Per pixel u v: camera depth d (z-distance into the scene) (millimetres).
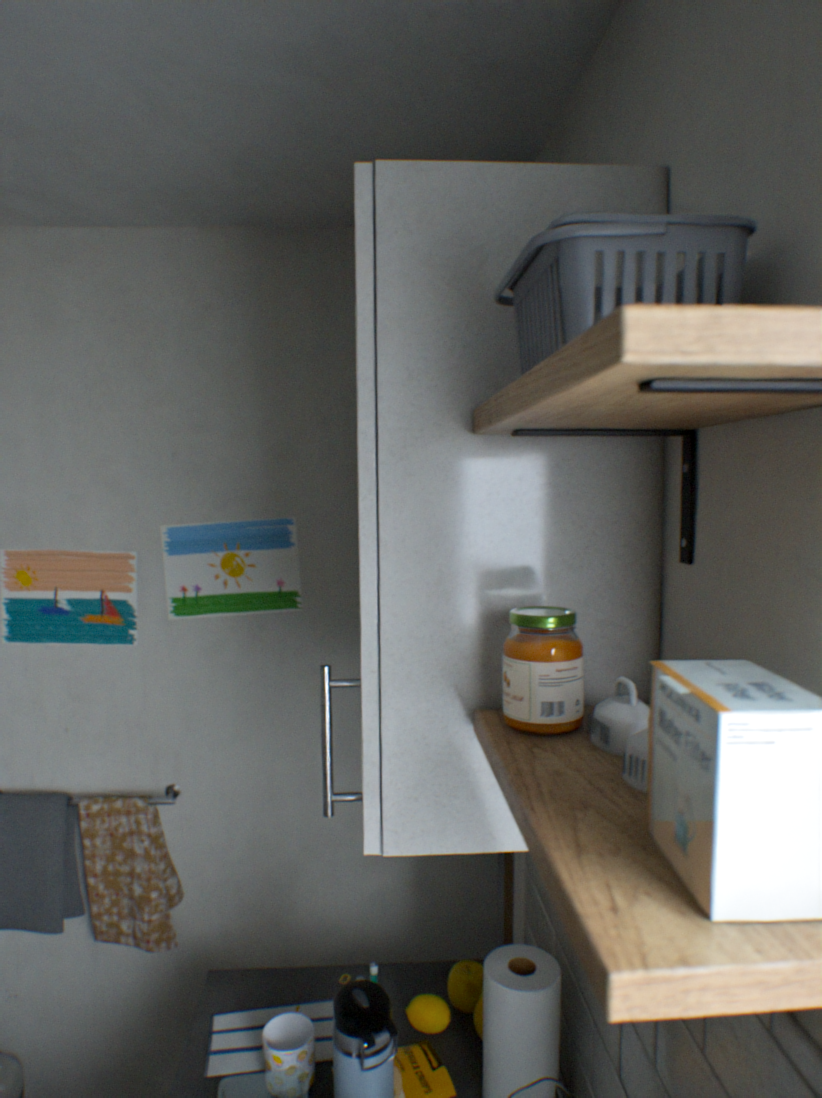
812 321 308
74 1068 1695
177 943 1586
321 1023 1240
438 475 724
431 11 847
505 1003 1008
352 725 1661
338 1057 926
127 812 1570
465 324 713
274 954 1698
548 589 740
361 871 1692
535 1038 1004
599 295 677
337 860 1687
